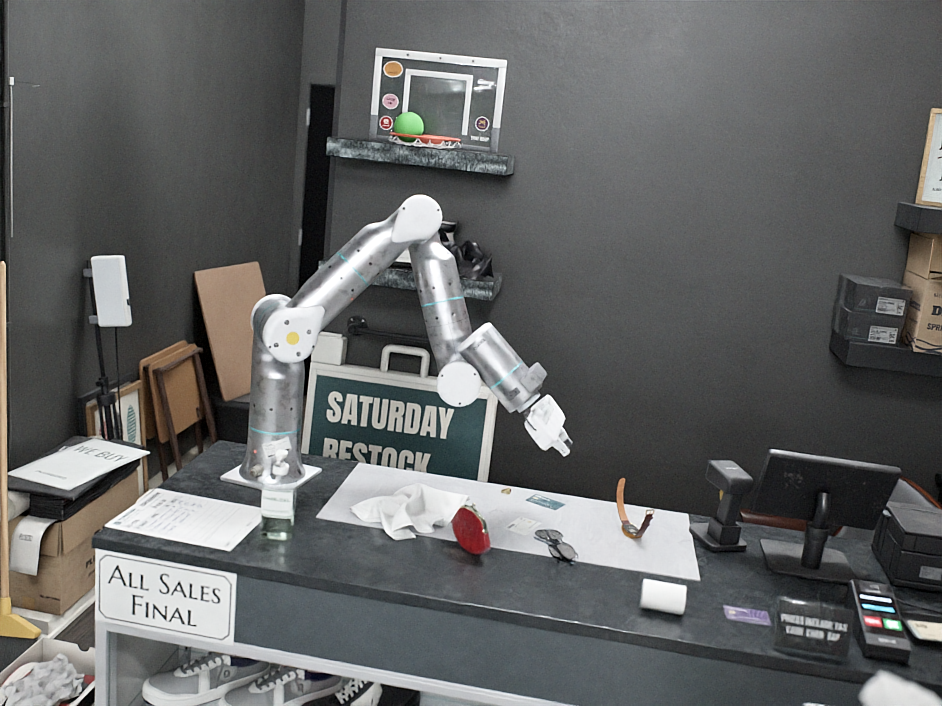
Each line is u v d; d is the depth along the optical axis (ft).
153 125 13.585
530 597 5.956
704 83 10.199
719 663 5.640
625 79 10.319
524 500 7.472
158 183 13.983
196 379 15.586
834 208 10.262
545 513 7.262
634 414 11.105
